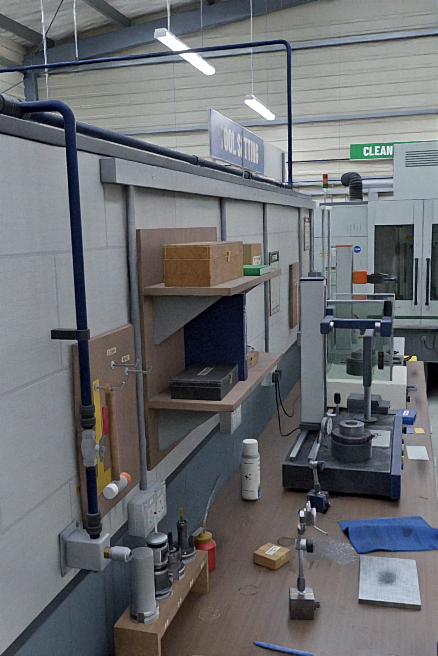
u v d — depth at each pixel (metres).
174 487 1.874
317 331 2.557
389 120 10.679
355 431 2.302
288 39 10.914
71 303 1.280
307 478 2.274
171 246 1.550
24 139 1.117
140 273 1.560
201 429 2.115
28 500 1.145
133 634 1.358
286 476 2.294
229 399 1.593
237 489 2.342
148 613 1.370
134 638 1.358
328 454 2.374
